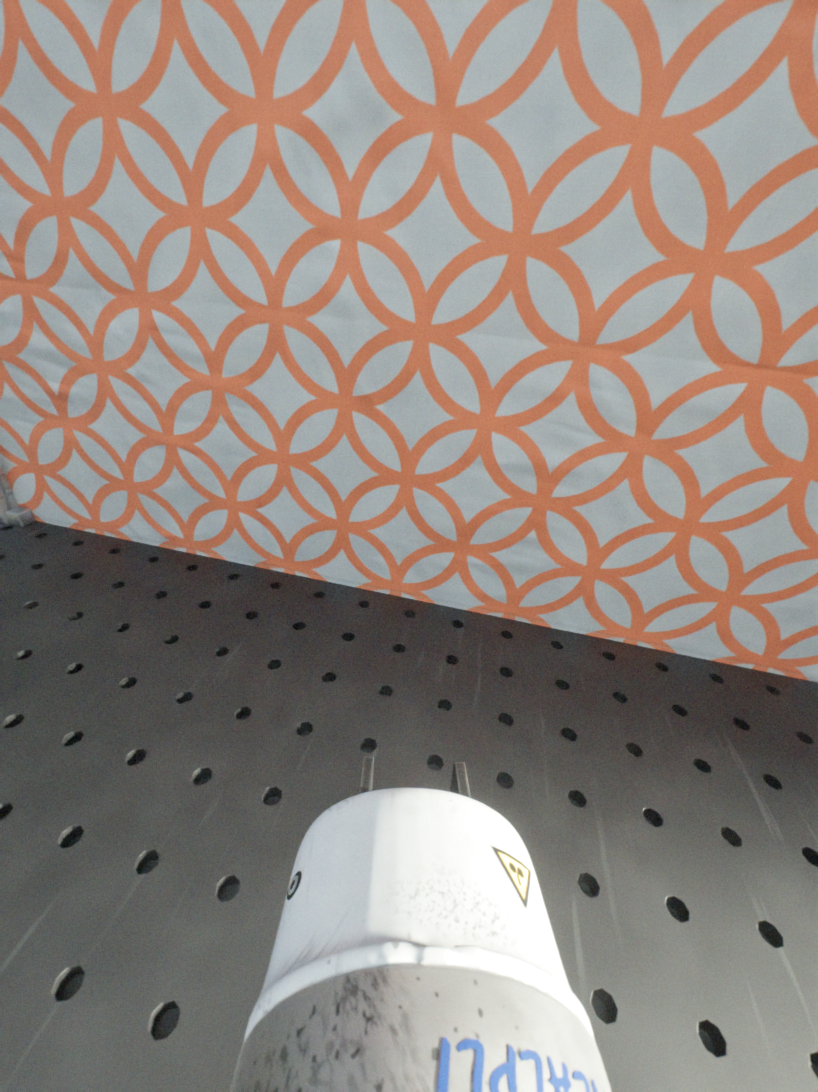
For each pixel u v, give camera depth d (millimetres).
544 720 348
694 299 290
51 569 455
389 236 310
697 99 244
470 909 101
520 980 82
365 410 377
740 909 246
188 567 483
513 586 434
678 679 401
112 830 252
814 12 220
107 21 282
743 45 231
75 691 330
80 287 376
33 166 335
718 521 359
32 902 220
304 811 271
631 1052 194
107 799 266
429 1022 71
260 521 461
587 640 437
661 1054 194
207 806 268
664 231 276
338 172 297
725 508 353
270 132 294
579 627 441
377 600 461
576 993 210
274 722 324
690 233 274
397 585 464
